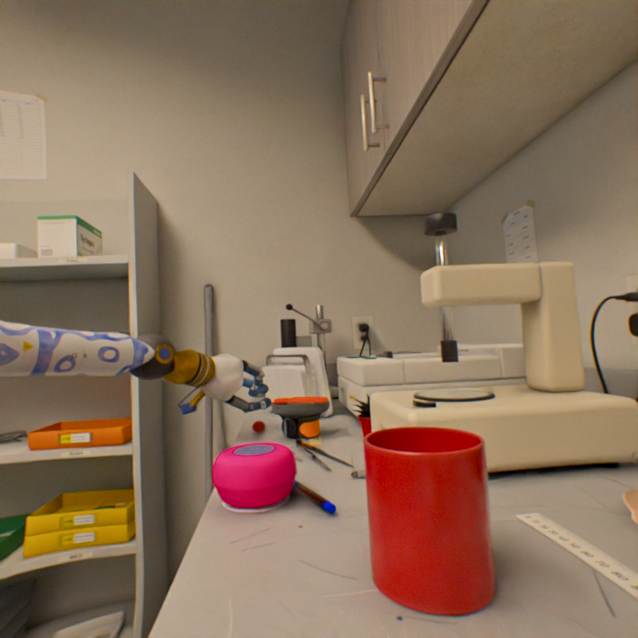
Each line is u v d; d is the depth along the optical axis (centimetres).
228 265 136.0
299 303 137.2
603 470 48.3
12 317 128.1
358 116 118.0
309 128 141.9
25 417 126.4
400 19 78.5
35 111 133.8
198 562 31.8
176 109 138.1
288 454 43.6
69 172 133.5
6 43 134.8
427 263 142.2
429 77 66.2
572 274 56.5
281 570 30.1
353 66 121.3
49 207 131.5
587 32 60.0
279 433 76.7
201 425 131.5
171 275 134.1
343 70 136.7
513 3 53.3
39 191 132.2
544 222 87.6
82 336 54.1
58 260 108.8
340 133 142.7
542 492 42.4
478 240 116.0
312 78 143.3
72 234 110.6
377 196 119.1
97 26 137.7
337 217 140.5
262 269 136.9
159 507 121.6
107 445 108.0
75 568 124.7
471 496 25.2
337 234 140.1
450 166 101.0
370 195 118.0
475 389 63.5
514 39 58.8
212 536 36.1
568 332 55.7
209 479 119.4
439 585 24.4
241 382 72.3
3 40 134.8
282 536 35.6
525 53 61.8
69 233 110.5
